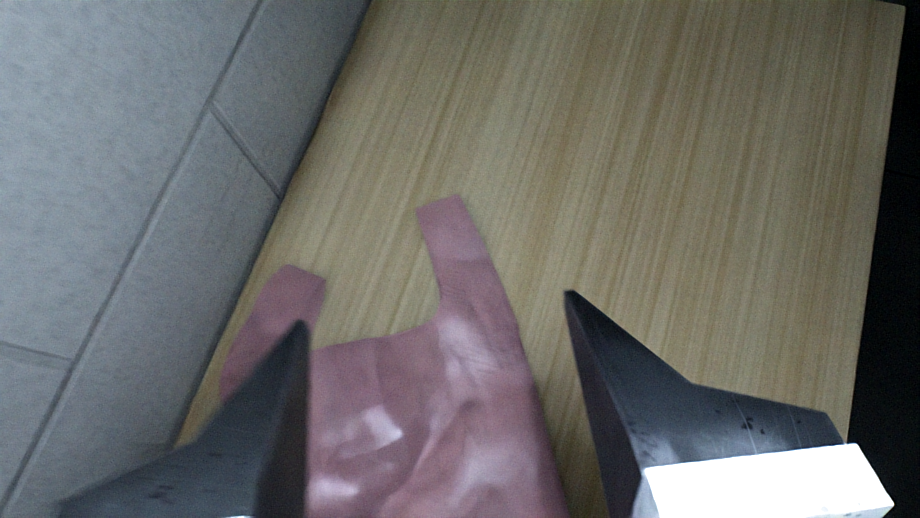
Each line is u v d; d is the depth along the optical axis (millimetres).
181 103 414
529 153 594
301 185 594
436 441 512
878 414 1324
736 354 527
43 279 343
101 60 338
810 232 557
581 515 493
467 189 585
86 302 381
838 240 554
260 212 567
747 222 563
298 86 567
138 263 418
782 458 105
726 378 521
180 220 451
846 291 539
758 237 558
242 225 541
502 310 542
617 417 120
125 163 379
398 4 655
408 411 513
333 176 596
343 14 615
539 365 531
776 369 521
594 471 503
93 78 336
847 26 623
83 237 363
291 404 137
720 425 113
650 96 608
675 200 573
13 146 301
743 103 601
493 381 524
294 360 144
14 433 355
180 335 496
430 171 593
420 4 654
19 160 306
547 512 483
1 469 353
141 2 353
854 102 596
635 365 130
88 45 326
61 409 387
